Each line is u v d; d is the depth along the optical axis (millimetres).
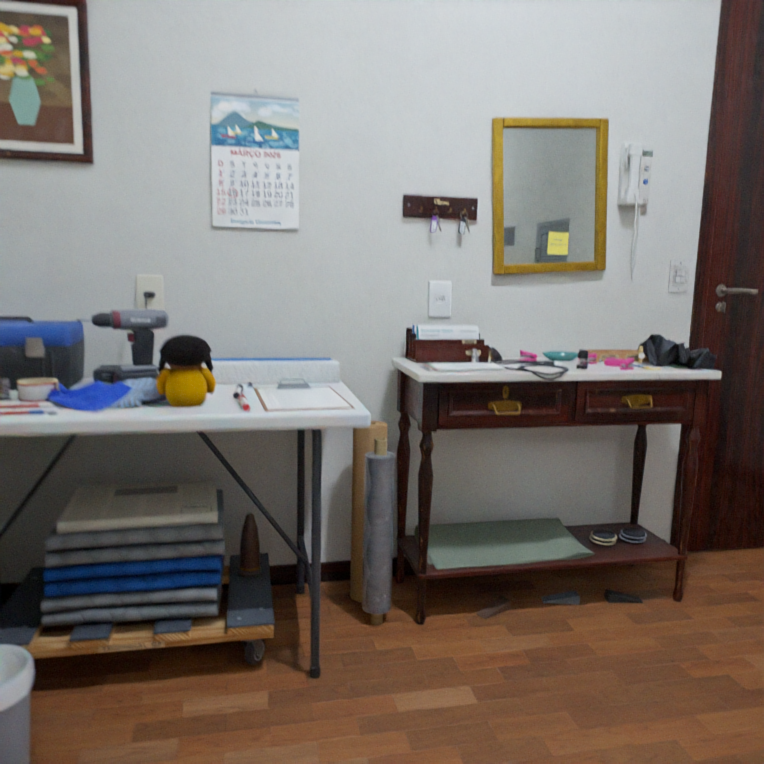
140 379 1710
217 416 1582
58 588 1689
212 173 2066
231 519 2256
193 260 2103
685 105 2364
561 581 2392
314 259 2180
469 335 2236
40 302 2030
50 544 1659
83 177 2001
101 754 1488
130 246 2058
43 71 1927
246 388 1945
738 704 1718
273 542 2299
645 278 2435
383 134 2163
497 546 2256
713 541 2679
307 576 1928
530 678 1808
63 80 1941
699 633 2061
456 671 1832
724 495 2656
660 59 2318
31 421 1497
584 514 2535
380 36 2115
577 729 1608
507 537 2308
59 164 1983
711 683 1805
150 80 1998
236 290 2144
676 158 2388
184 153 2049
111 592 1734
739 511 2682
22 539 2126
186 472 2201
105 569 1705
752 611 2207
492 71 2205
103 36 1955
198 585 1769
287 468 2269
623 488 2553
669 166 2387
